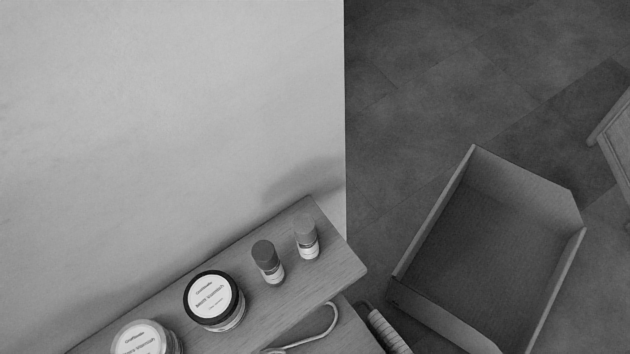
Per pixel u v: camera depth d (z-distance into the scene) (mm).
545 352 1766
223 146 447
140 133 370
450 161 2131
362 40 2458
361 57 2408
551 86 2296
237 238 610
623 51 2378
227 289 526
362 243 1973
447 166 2120
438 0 2567
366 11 2546
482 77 2332
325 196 681
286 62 413
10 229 363
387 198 2060
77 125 329
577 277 1886
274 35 379
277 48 393
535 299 1848
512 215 2005
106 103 330
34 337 494
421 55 2403
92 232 424
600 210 2008
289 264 595
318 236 611
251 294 580
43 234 388
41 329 491
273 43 385
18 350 494
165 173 425
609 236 1956
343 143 592
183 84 360
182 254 554
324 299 575
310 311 574
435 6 2548
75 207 388
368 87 2324
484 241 1958
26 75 280
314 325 992
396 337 1065
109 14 283
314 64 438
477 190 2060
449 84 2319
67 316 503
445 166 2121
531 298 1850
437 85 2318
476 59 2382
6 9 247
